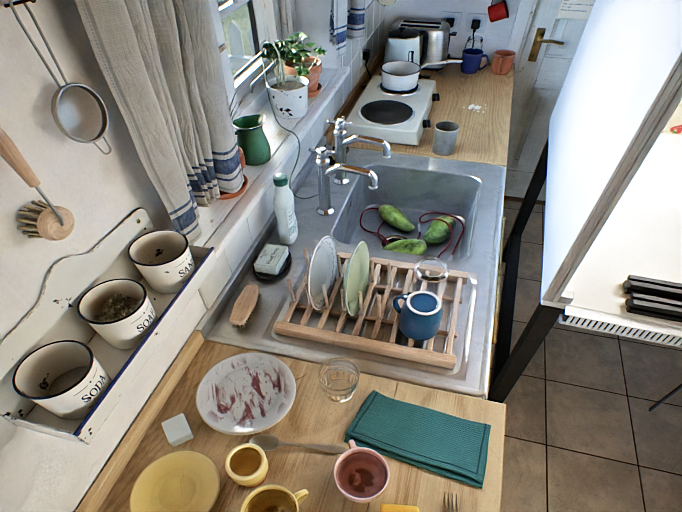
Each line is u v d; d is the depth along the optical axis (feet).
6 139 1.485
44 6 1.668
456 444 2.771
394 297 3.659
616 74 3.196
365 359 3.243
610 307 3.660
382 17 6.838
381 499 2.573
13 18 1.570
